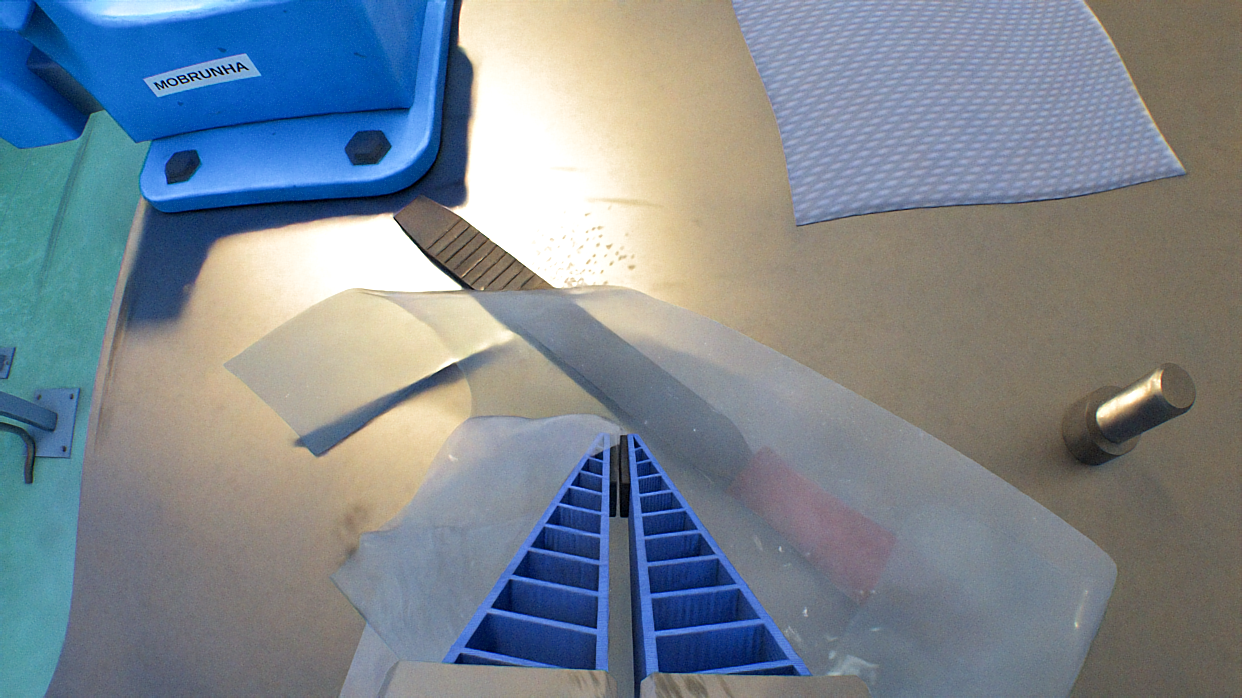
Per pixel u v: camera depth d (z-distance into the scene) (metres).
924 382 0.278
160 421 0.297
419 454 0.283
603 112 0.340
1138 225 0.297
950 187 0.309
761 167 0.321
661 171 0.325
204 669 0.256
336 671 0.254
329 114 0.332
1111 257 0.292
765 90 0.337
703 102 0.337
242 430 0.292
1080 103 0.324
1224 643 0.231
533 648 0.098
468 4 0.374
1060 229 0.299
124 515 0.282
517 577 0.109
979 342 0.282
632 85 0.344
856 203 0.310
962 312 0.288
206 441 0.292
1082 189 0.305
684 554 0.127
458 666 0.081
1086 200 0.303
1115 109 0.322
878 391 0.278
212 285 0.320
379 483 0.280
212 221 0.334
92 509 0.284
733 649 0.098
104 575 0.272
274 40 0.278
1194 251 0.290
